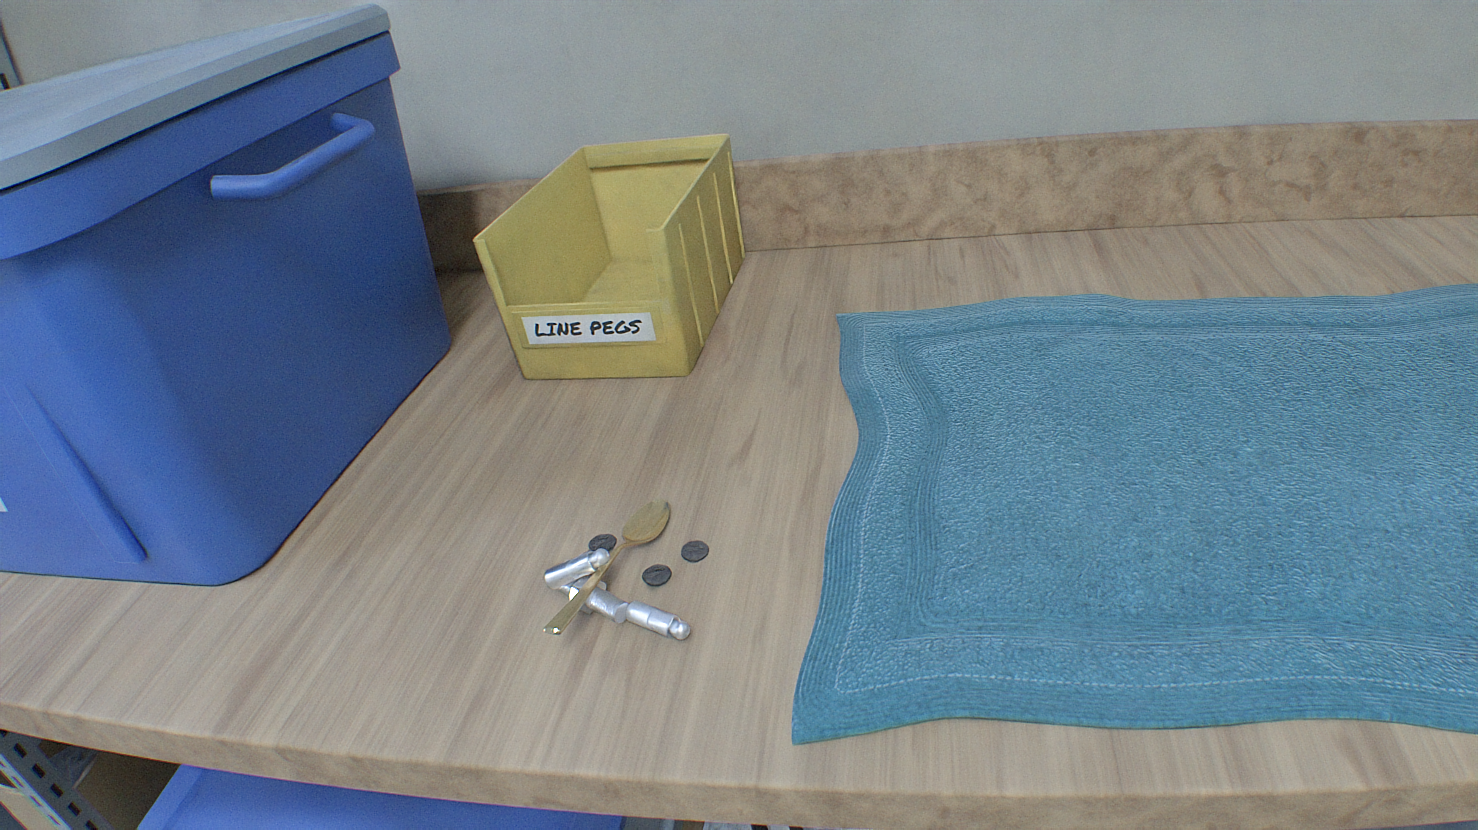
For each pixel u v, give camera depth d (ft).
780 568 1.535
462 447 2.013
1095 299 2.187
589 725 1.293
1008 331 2.133
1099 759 1.136
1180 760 1.114
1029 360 2.004
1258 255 2.351
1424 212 2.437
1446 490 1.448
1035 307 2.207
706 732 1.258
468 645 1.465
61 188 1.187
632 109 2.718
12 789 3.312
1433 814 1.050
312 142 1.821
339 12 2.008
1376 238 2.358
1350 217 2.484
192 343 1.501
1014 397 1.882
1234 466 1.592
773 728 1.250
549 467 1.898
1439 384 1.715
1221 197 2.513
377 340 2.100
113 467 1.474
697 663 1.373
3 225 1.149
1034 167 2.545
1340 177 2.424
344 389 1.971
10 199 1.139
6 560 1.743
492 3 2.586
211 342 1.549
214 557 1.619
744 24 2.532
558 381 2.229
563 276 2.496
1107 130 2.559
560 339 2.144
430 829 2.524
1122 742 1.152
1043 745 1.167
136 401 1.404
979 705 1.210
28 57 2.852
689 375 2.170
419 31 2.660
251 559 1.676
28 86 2.205
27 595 1.710
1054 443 1.725
